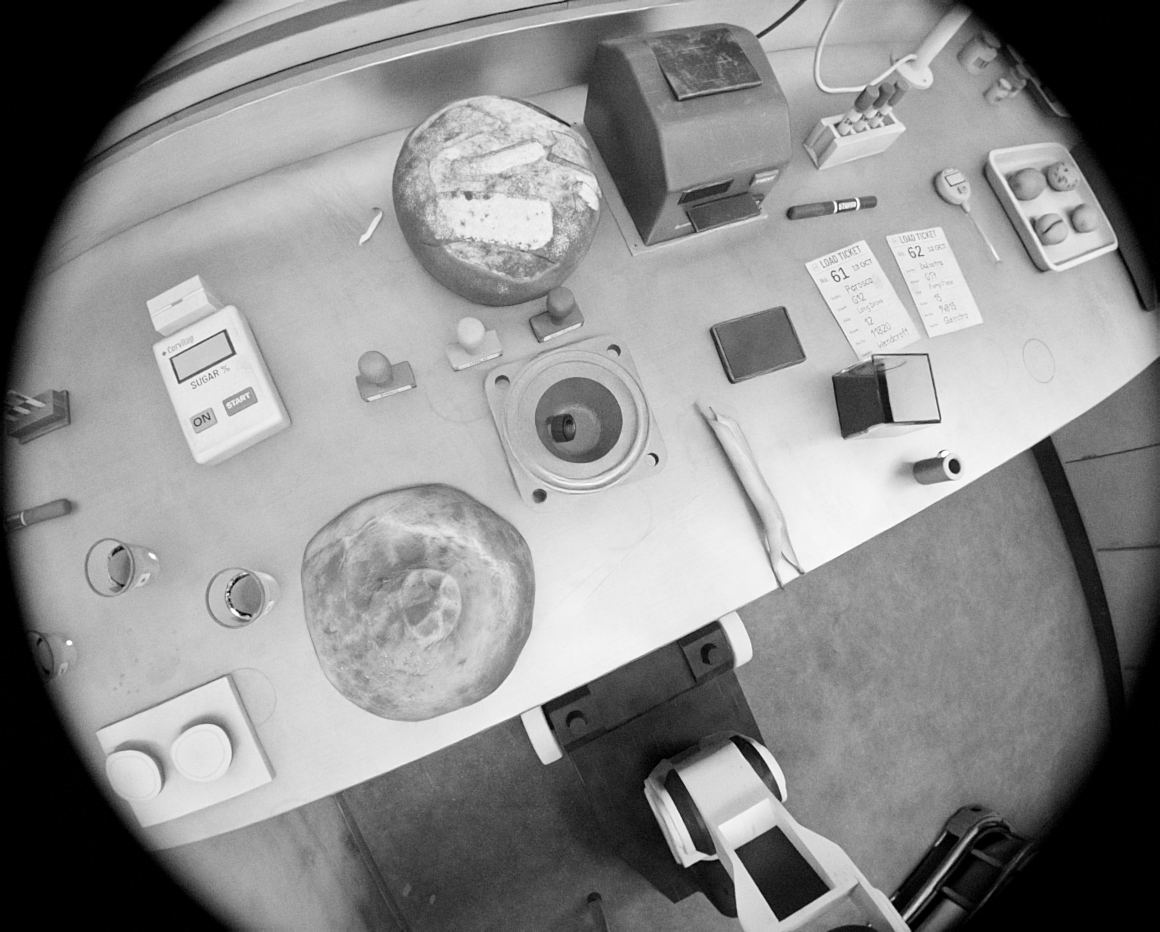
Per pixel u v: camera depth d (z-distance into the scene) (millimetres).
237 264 522
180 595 465
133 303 499
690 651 1208
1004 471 1665
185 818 430
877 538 1554
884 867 1396
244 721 447
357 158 560
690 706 1230
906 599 1537
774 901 588
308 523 494
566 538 527
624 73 469
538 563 520
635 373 515
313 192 547
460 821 1267
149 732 429
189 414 462
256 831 855
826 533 569
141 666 448
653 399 564
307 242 537
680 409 567
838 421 592
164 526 472
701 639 1216
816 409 591
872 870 1390
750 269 607
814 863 598
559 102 608
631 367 515
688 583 538
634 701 1193
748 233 615
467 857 1254
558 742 1238
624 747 1194
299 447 504
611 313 573
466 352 524
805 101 666
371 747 470
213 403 467
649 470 501
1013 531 1635
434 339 540
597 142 588
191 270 514
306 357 518
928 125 698
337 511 500
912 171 675
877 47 712
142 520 470
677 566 539
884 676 1489
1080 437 1455
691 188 498
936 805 1449
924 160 683
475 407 535
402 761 472
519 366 499
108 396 481
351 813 1228
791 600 1484
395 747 473
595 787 1170
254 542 484
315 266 534
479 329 480
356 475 508
